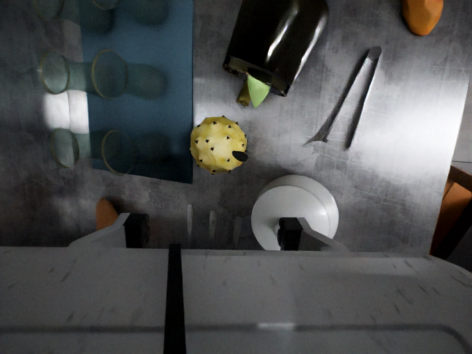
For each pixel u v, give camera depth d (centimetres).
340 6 30.4
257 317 8.1
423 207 31.1
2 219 43.6
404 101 29.8
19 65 42.8
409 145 30.4
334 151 33.7
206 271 9.7
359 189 33.5
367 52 30.2
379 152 31.8
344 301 8.8
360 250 34.9
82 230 56.8
